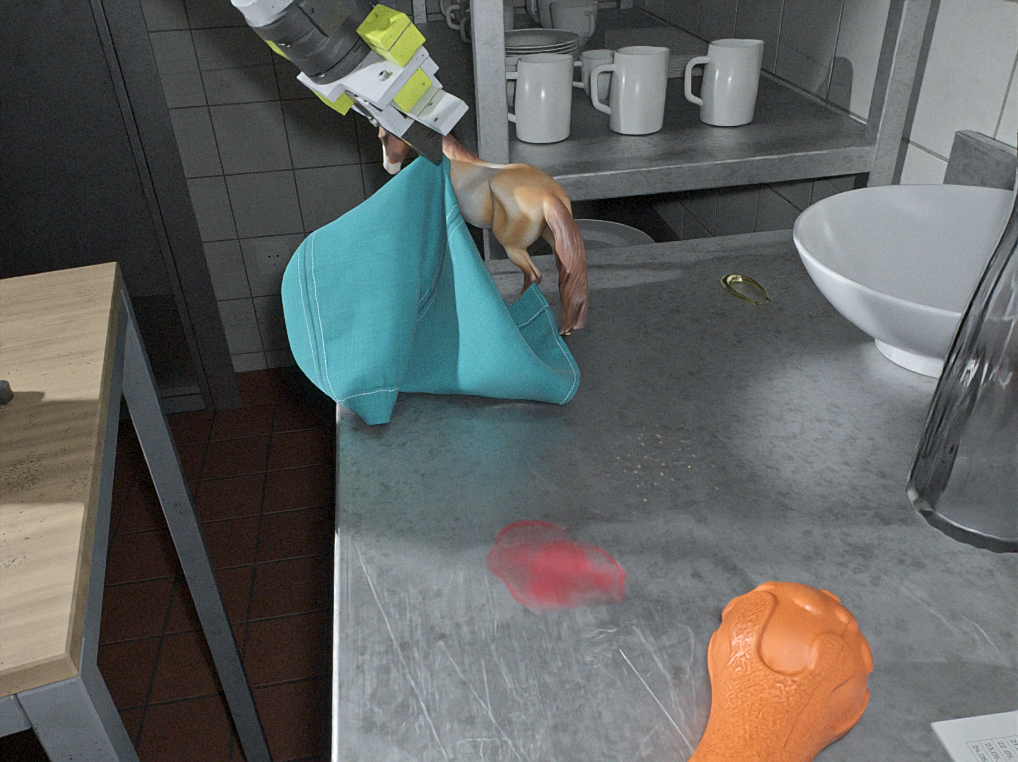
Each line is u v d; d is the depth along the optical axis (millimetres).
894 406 549
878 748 344
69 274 729
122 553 1706
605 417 551
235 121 1790
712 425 539
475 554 448
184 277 1940
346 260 569
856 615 403
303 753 1307
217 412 2132
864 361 598
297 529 1745
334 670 389
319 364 572
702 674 378
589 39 1402
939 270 647
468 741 354
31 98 1773
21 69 1741
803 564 433
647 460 511
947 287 639
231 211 1890
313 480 1881
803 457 508
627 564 437
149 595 1604
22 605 402
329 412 2112
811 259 551
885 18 904
